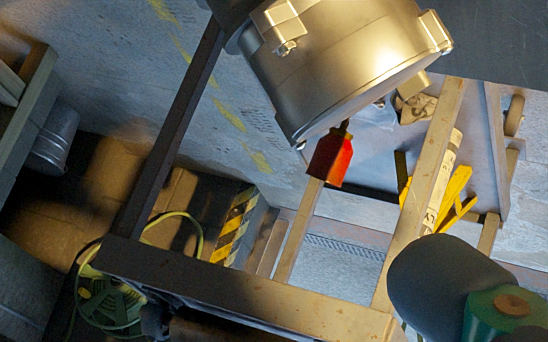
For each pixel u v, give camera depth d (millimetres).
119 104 3090
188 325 1360
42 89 2991
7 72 2680
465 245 146
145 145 3400
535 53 436
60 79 3069
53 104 3267
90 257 3422
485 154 1711
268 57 325
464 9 424
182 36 2419
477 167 1778
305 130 327
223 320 1358
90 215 3412
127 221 1392
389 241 3377
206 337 1345
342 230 3464
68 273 3420
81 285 3380
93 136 3486
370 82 310
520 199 2590
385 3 316
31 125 2983
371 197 2096
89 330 3285
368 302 4390
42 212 3397
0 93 2667
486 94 1489
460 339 136
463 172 1791
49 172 3400
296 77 319
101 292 3145
